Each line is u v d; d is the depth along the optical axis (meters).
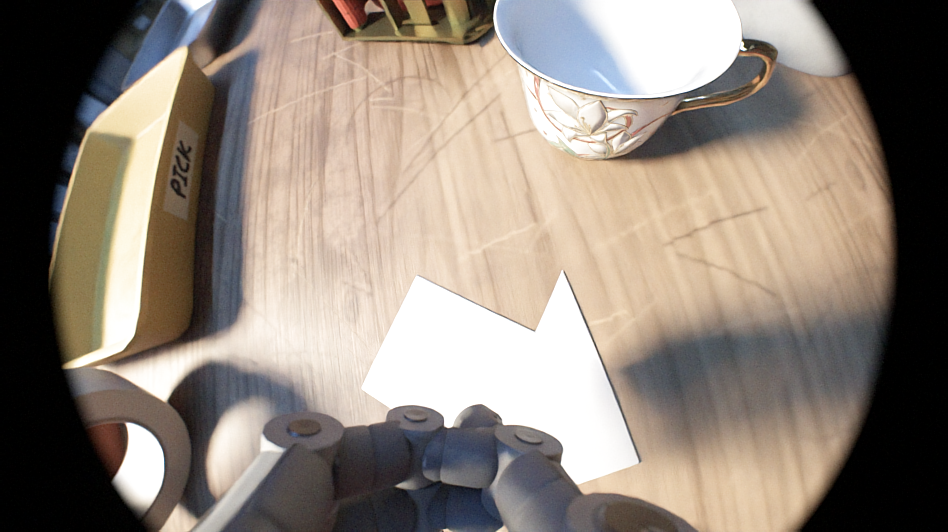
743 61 0.154
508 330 0.144
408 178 0.179
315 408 0.154
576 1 0.119
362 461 0.056
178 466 0.153
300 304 0.172
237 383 0.169
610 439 0.123
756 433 0.110
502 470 0.064
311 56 0.234
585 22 0.129
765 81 0.094
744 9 0.147
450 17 0.185
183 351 0.185
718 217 0.137
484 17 0.189
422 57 0.204
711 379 0.121
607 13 0.123
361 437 0.060
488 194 0.165
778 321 0.119
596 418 0.126
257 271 0.186
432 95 0.192
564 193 0.157
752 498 0.103
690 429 0.117
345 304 0.166
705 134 0.149
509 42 0.097
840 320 0.112
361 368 0.155
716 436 0.114
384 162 0.185
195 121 0.224
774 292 0.123
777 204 0.132
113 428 0.176
